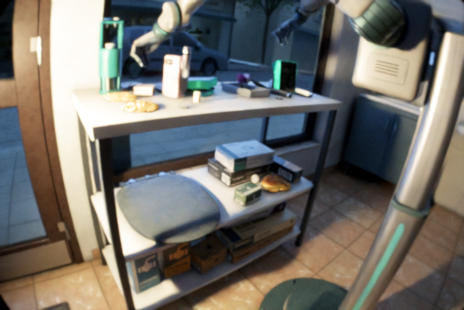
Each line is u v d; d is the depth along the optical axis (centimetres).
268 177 130.6
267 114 89.9
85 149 96.9
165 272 106.7
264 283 126.6
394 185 246.9
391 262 65.4
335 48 196.6
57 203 102.7
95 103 72.5
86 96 80.1
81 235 115.4
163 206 98.8
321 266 140.3
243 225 132.4
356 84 61.1
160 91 92.6
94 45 90.6
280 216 142.9
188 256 111.3
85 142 96.0
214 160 135.8
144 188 108.4
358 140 235.7
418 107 211.3
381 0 40.8
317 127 225.5
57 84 86.8
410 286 124.3
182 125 70.0
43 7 71.5
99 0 84.2
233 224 130.1
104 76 80.7
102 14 94.4
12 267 94.0
